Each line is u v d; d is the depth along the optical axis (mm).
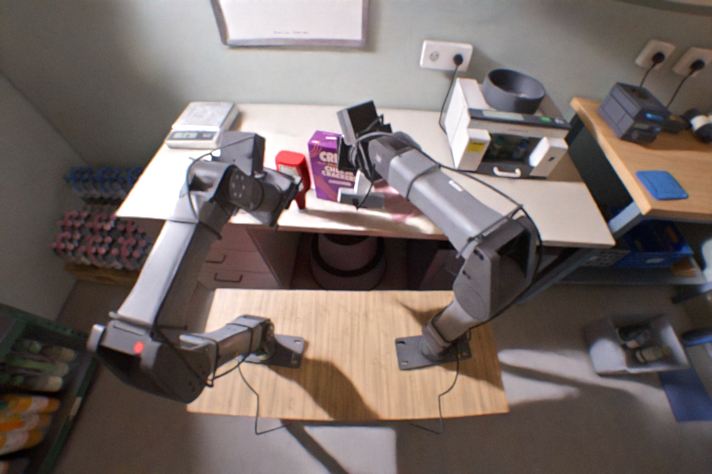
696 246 1391
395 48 932
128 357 286
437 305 723
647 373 1220
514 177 924
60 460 942
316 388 603
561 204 861
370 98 1103
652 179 728
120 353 274
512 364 1270
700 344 1295
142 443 1016
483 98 850
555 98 1032
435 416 575
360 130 454
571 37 836
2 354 739
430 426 1120
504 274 329
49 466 862
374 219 803
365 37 894
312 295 730
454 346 654
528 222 305
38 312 1193
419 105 1117
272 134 1017
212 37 909
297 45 936
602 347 1209
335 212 814
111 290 1411
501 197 868
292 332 673
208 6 822
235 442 1056
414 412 579
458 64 907
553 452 1045
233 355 426
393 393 601
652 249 1389
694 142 896
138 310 255
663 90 934
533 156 883
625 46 828
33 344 895
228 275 1177
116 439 1011
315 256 1346
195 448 1028
